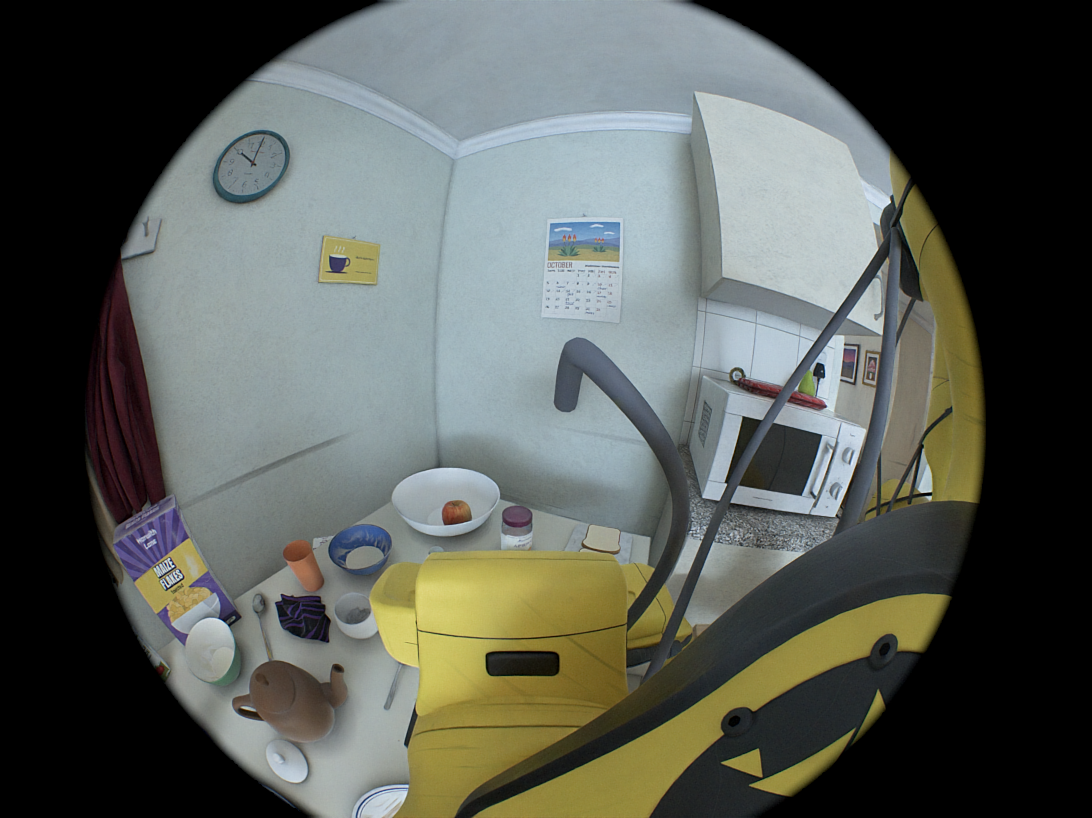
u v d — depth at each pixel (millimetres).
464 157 949
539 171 868
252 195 282
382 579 151
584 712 54
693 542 551
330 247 641
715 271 576
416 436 1290
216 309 350
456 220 1072
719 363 842
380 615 119
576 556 81
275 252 468
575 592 70
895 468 1046
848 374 1785
